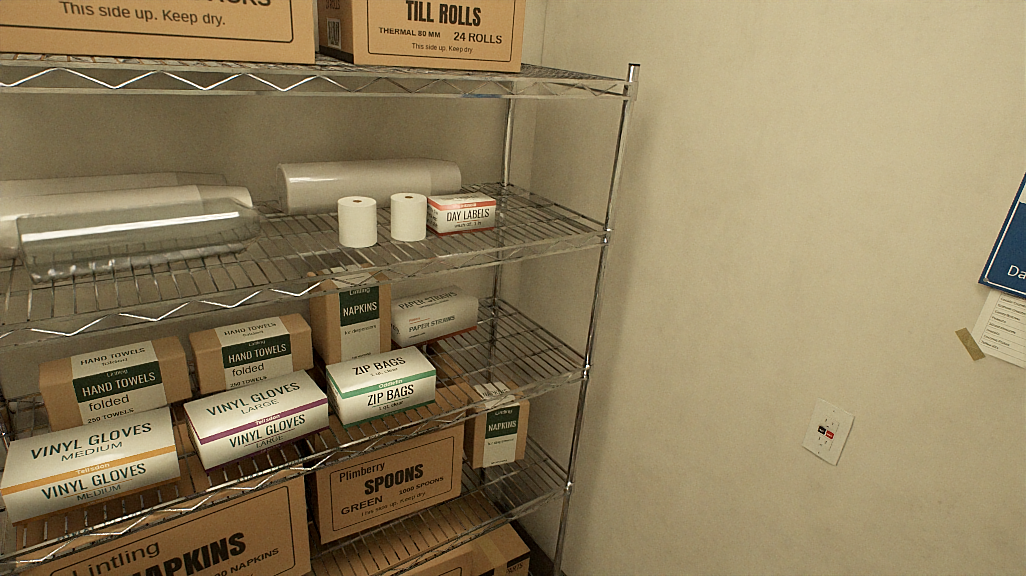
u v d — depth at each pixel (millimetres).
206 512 1085
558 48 1548
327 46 1120
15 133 1041
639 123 1363
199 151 1218
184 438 1218
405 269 1615
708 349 1308
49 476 890
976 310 883
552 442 1883
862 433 1056
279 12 868
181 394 1197
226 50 846
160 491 1082
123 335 1266
